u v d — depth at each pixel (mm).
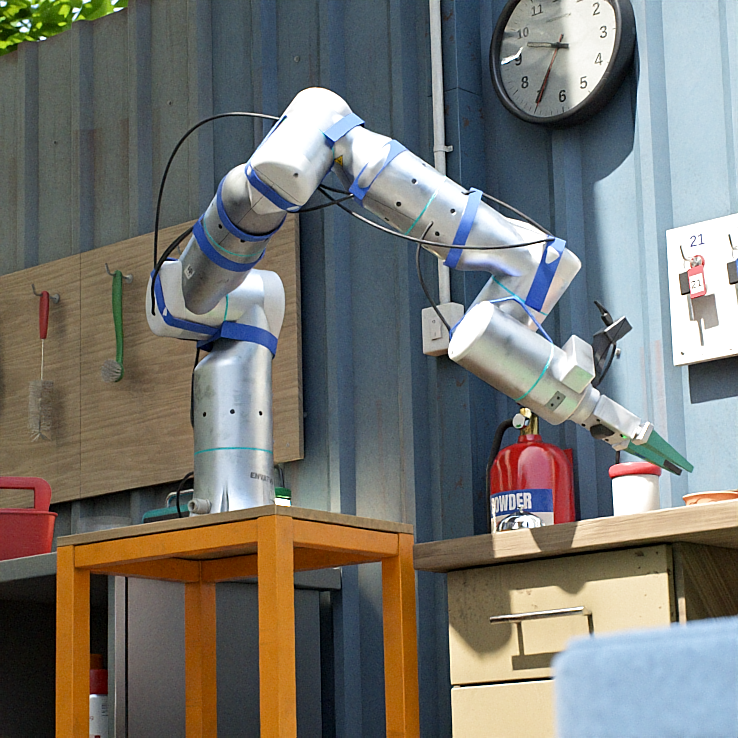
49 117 5021
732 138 3730
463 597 3282
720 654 921
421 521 4085
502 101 4020
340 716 4142
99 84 4917
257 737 3979
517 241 3147
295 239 4378
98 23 4948
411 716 3308
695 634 936
